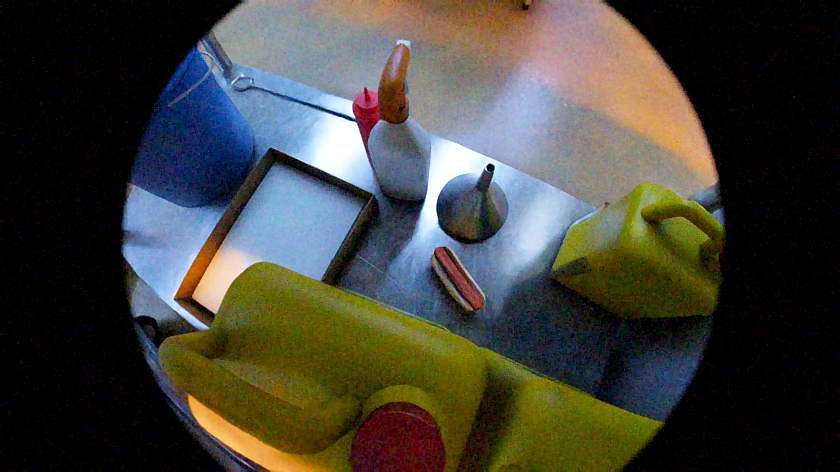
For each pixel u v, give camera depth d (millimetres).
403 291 476
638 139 839
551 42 957
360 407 181
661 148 833
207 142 417
